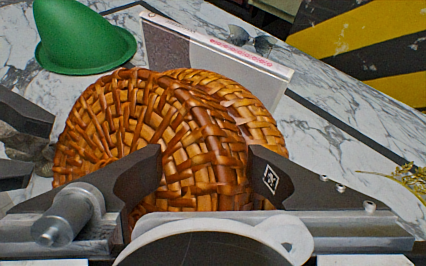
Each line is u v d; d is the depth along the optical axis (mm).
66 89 488
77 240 70
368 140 483
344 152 457
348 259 71
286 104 527
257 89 315
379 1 537
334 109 532
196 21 724
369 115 531
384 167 443
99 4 732
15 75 499
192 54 333
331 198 91
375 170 437
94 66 528
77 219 67
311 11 648
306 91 563
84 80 510
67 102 466
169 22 326
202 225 52
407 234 75
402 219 381
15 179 164
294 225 57
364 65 637
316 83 587
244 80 316
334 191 97
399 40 554
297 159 435
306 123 496
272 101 316
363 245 74
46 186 356
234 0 1296
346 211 84
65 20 471
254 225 62
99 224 78
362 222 81
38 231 64
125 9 728
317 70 623
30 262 68
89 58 515
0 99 168
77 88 493
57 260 69
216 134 140
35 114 177
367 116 529
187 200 148
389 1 526
